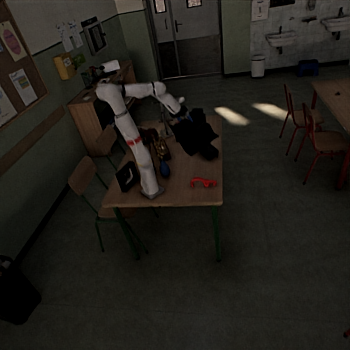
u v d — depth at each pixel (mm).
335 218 2189
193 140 1663
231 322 1682
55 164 2899
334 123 3342
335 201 2333
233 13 4599
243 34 4790
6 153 2253
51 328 1835
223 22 4707
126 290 1975
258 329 1625
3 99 2238
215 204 1582
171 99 1518
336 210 2253
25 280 1850
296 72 4883
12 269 1729
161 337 1677
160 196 1692
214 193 1634
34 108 2612
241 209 2438
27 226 2457
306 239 2075
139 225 2482
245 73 5225
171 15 5036
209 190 1663
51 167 2831
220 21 4958
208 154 1883
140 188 1789
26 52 2525
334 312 1634
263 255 2025
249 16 4598
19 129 2411
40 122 2689
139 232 2413
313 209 2302
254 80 4952
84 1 3660
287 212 2322
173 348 1616
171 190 1721
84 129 3330
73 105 3114
